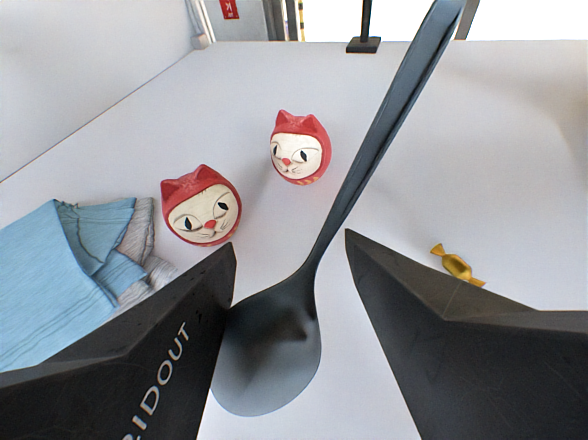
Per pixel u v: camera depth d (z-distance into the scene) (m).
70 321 0.191
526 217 0.227
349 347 0.179
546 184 0.247
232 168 0.320
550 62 0.389
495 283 0.195
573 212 0.225
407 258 0.068
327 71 0.464
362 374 0.168
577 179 0.247
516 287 0.191
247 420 0.160
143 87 0.518
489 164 0.273
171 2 0.546
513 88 0.357
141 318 0.055
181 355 0.061
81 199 0.316
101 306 0.197
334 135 0.338
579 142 0.277
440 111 0.344
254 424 0.158
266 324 0.081
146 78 0.529
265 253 0.236
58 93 0.400
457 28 1.182
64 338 0.185
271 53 0.553
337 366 0.173
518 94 0.347
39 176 0.359
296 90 0.432
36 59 0.369
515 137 0.294
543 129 0.297
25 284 0.205
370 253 0.074
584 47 0.405
